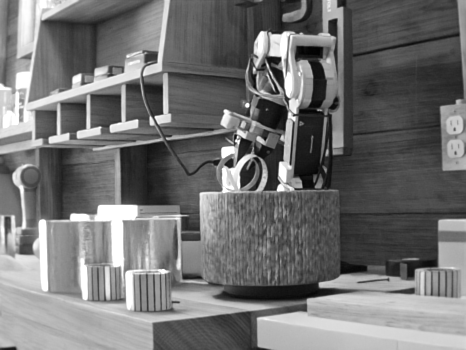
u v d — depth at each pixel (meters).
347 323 0.770
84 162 2.608
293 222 0.957
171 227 1.155
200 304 0.945
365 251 1.576
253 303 0.946
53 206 2.732
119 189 2.222
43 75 2.212
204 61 1.647
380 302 0.779
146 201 2.263
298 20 1.519
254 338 0.888
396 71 1.514
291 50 1.297
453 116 1.231
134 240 1.138
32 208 1.865
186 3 1.626
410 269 1.186
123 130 1.754
